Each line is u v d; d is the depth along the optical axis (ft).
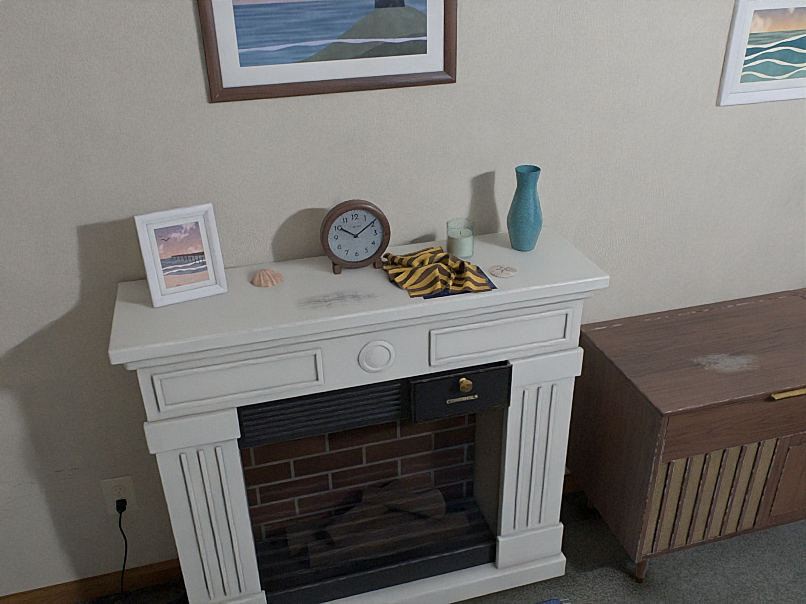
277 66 5.447
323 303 5.460
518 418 6.376
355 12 5.422
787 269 7.789
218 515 5.975
